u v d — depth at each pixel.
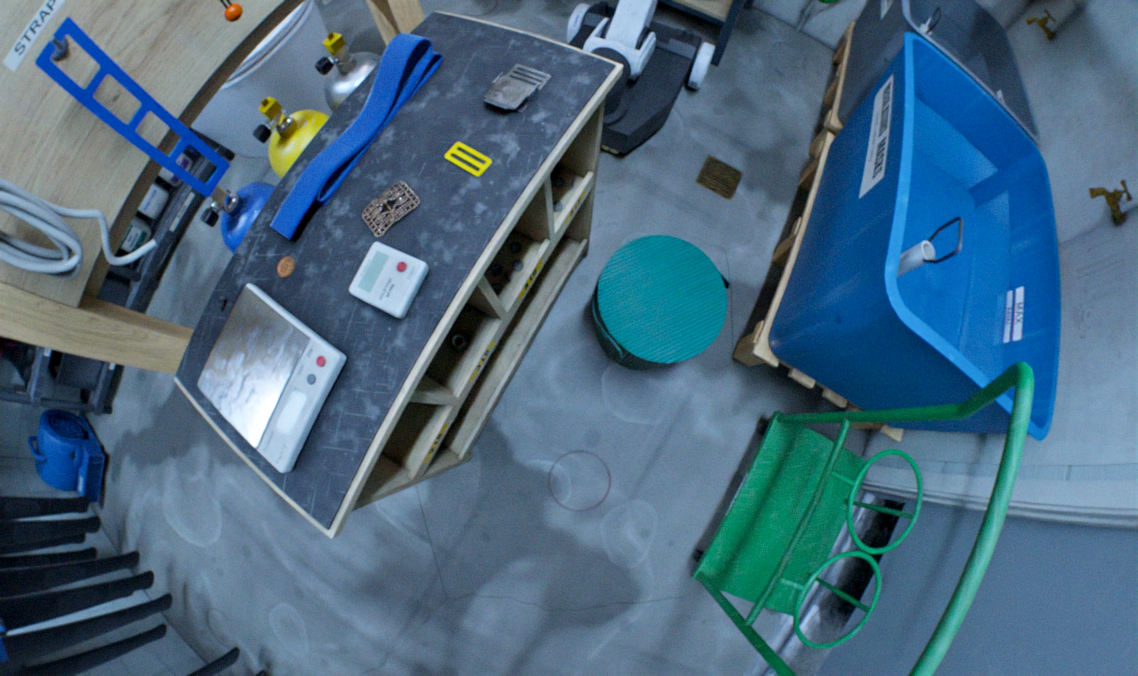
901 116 0.639
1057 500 0.387
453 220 0.487
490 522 1.154
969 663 0.410
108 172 0.263
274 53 0.857
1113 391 0.325
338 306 0.464
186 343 0.507
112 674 0.474
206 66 0.327
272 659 0.997
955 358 0.496
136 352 0.404
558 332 1.275
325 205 0.492
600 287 0.951
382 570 1.110
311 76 1.062
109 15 0.153
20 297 0.177
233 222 0.662
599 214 1.358
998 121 0.672
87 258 0.274
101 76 0.173
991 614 0.441
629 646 1.068
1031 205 0.660
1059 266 0.544
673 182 1.388
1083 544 0.297
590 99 0.534
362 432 0.433
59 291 0.240
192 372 0.442
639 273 0.959
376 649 1.043
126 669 0.558
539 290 1.198
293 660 1.006
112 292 1.076
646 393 1.238
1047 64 0.579
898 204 0.550
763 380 1.248
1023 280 0.657
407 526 1.144
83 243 0.261
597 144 0.741
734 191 1.386
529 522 1.156
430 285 0.470
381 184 0.499
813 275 0.875
